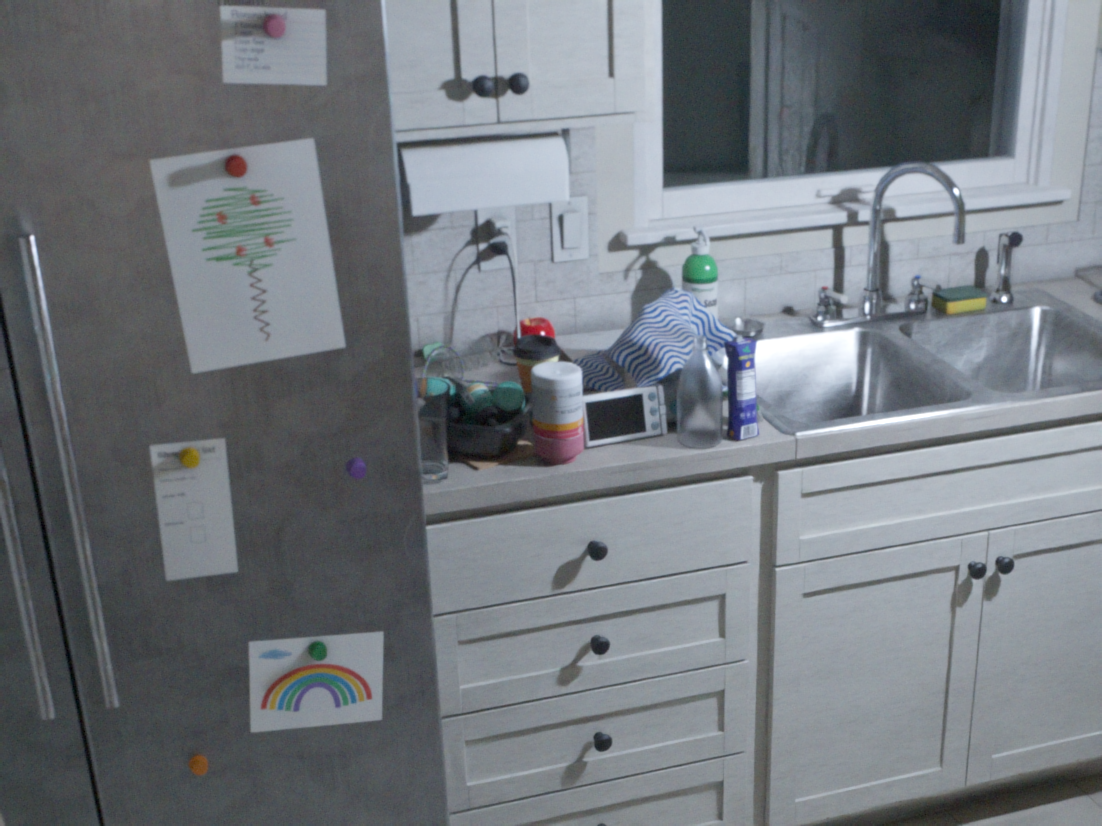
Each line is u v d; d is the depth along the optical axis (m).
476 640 3.202
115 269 2.471
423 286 3.473
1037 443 3.472
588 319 3.638
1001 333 3.859
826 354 3.716
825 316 3.713
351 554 2.807
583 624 3.273
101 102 2.365
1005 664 3.716
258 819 2.966
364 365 2.672
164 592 2.718
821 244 3.771
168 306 2.522
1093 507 3.601
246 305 2.562
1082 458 3.542
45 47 2.309
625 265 3.623
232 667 2.819
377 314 2.643
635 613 3.305
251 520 2.717
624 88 3.123
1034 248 3.970
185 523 2.679
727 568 3.328
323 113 2.480
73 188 2.401
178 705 2.814
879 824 3.926
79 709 2.794
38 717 2.733
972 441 3.417
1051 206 3.945
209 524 2.694
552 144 3.214
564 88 3.082
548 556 3.169
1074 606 3.714
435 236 3.436
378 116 2.511
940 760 3.771
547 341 3.279
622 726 3.413
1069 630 3.740
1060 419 3.490
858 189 3.758
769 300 3.777
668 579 3.289
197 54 2.383
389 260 2.613
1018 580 3.623
